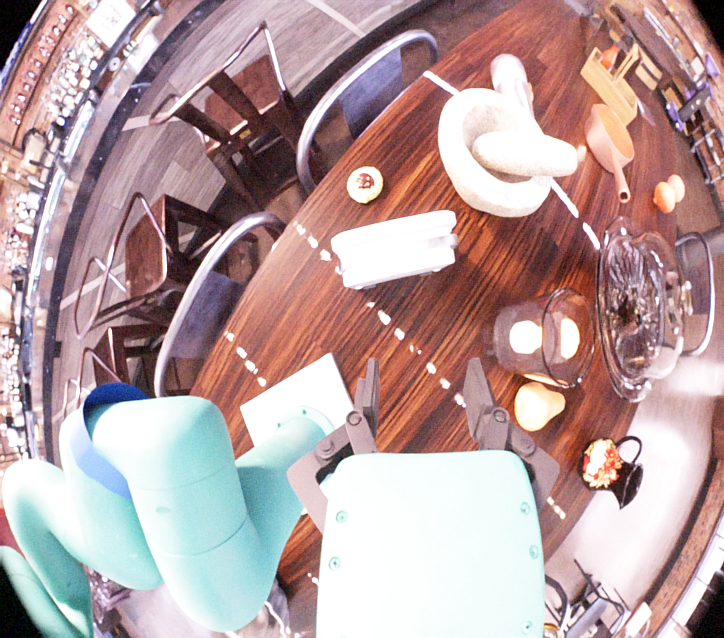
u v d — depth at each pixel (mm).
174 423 115
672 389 973
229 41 748
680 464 834
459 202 407
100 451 85
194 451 118
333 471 132
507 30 417
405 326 405
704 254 626
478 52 421
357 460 110
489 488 88
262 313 434
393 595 61
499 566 61
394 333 406
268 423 405
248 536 139
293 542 402
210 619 86
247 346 434
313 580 392
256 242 1431
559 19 399
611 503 1027
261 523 175
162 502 94
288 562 400
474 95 302
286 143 1457
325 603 61
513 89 334
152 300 726
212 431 137
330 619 56
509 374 380
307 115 1456
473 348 391
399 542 76
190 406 134
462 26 1389
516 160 274
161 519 91
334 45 1267
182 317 389
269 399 408
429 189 414
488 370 385
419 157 419
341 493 97
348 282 320
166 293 750
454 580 61
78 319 745
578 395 359
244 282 1424
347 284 322
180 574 87
